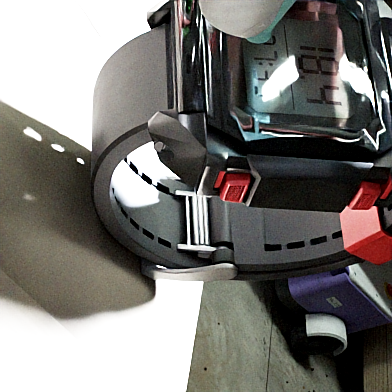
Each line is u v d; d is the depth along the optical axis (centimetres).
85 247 18.8
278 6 13.3
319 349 237.1
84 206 19.2
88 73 21.1
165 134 15.5
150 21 17.0
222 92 15.6
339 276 218.4
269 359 223.4
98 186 17.6
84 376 17.4
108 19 22.8
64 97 19.9
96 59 21.6
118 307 19.1
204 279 20.7
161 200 20.9
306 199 15.8
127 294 19.6
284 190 15.5
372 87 16.3
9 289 16.4
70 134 19.7
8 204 17.1
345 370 263.1
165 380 19.8
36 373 16.3
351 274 217.8
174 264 20.4
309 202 15.9
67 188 18.9
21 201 17.5
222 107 15.5
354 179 15.4
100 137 17.0
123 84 16.9
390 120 16.0
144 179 20.9
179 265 20.4
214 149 15.1
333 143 15.3
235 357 208.7
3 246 16.6
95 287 18.6
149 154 22.4
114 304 19.0
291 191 15.5
